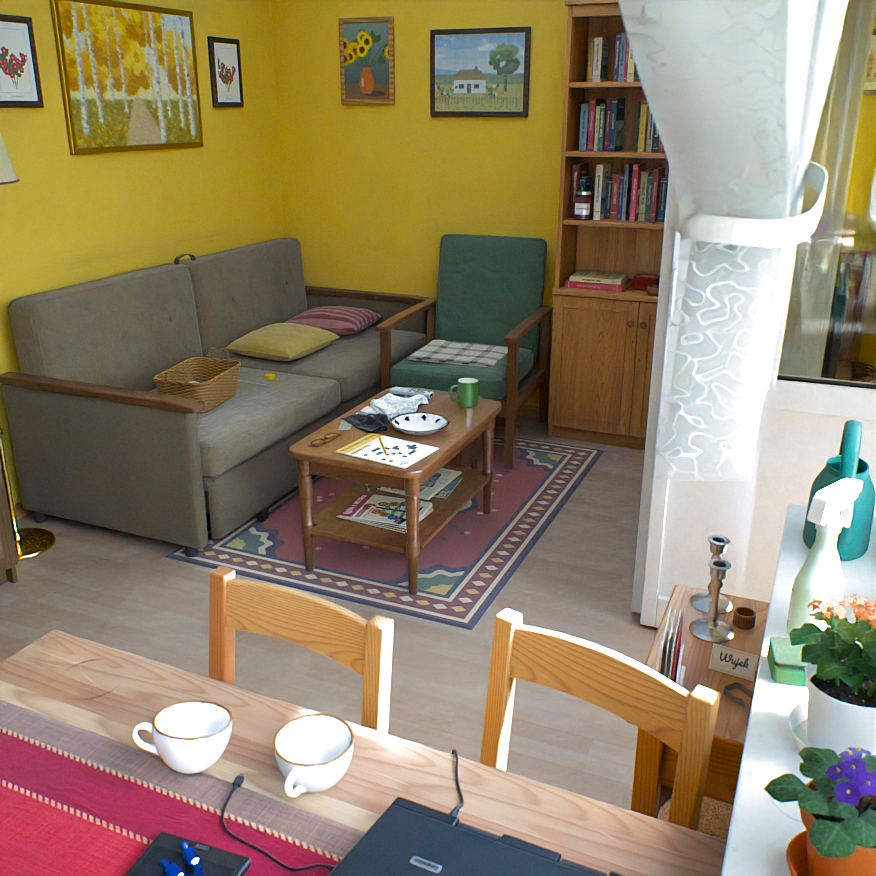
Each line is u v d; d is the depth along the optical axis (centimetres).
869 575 145.4
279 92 475.9
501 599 299.2
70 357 342.7
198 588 305.7
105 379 357.6
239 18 440.7
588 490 383.9
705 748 112.8
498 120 434.0
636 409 420.3
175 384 337.3
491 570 316.6
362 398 412.6
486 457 351.1
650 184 397.8
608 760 225.9
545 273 448.4
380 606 294.2
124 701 127.3
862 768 81.5
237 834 104.0
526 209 442.1
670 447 83.8
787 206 69.6
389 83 448.1
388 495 335.4
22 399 333.8
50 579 311.3
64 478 337.8
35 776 112.9
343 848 102.0
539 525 350.5
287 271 470.8
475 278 446.9
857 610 99.0
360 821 106.0
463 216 456.3
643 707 118.7
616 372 418.5
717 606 166.0
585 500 374.2
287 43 465.4
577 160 417.6
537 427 458.6
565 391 431.7
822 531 123.3
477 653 269.8
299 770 106.5
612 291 412.0
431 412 335.3
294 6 457.5
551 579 311.9
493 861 94.8
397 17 438.0
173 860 99.0
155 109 394.5
